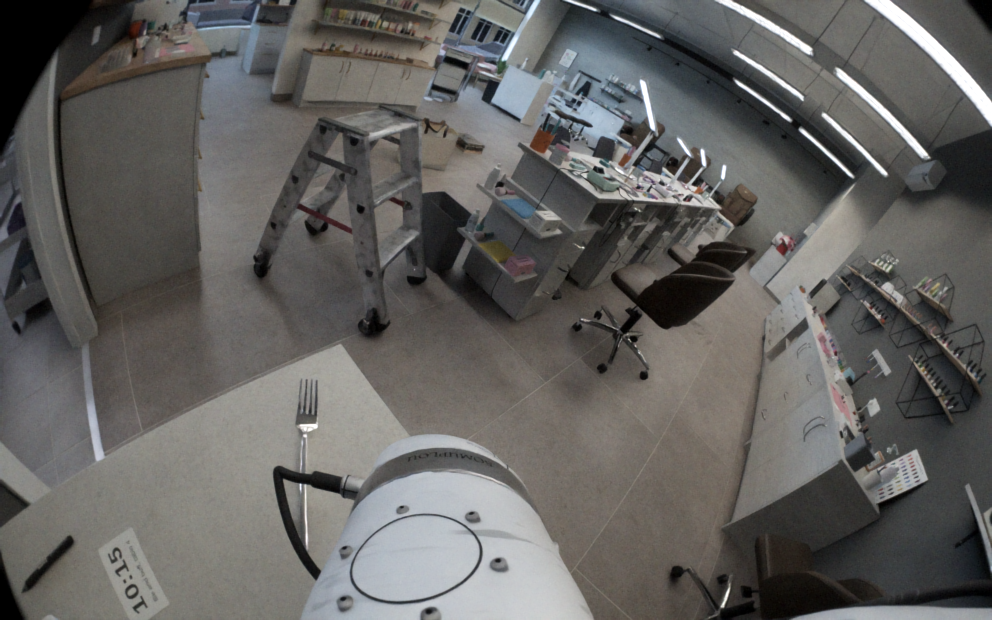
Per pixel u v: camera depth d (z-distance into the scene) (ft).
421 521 0.271
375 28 8.195
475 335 5.642
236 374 3.373
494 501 0.331
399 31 8.903
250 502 0.938
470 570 0.218
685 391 7.507
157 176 2.389
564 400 5.632
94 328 2.261
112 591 0.429
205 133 5.683
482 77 26.586
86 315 2.068
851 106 10.861
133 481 0.697
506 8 21.417
